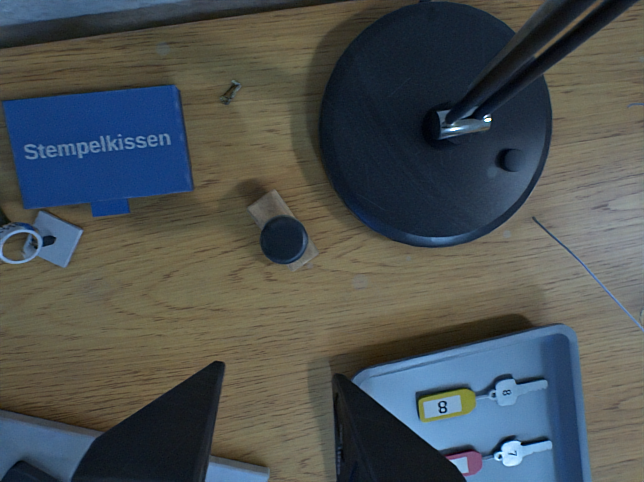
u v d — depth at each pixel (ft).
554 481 1.130
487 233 0.978
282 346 1.020
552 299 1.066
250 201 0.966
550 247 1.046
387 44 0.886
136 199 0.943
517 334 0.992
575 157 1.020
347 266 1.007
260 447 1.052
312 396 1.045
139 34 0.897
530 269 1.050
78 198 0.885
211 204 0.959
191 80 0.919
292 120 0.949
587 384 1.109
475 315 1.053
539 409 1.096
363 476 0.334
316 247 0.994
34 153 0.865
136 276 0.966
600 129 1.016
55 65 0.890
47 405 0.990
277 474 1.066
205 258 0.975
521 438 1.103
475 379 1.067
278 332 1.014
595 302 1.078
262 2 1.013
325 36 0.931
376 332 1.036
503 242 1.033
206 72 0.919
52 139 0.864
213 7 0.996
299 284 1.003
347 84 0.891
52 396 0.988
